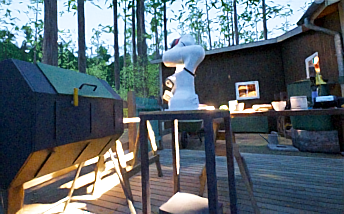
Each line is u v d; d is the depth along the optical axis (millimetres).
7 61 730
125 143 2568
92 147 966
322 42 3252
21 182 711
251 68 5956
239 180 1880
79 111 829
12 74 707
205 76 6622
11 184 673
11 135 681
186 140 3626
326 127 2821
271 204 1393
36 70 769
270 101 5651
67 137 757
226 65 6318
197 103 986
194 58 975
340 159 2493
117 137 1136
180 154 3142
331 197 1471
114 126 1060
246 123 5503
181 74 990
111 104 1058
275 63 5663
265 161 2524
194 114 785
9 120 694
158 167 2084
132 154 2251
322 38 3243
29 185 1333
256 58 5910
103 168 1762
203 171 1467
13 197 1150
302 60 4137
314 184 1729
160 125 3609
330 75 3078
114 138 1110
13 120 682
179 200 1032
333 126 2856
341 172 2010
